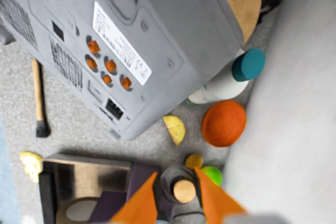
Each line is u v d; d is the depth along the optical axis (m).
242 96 0.379
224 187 0.446
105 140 0.370
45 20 0.166
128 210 0.064
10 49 0.282
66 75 0.232
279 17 0.326
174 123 0.364
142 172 0.332
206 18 0.127
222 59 0.135
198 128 0.394
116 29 0.130
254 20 0.246
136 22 0.116
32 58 0.291
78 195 0.400
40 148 0.355
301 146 0.251
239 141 0.405
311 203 0.227
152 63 0.136
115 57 0.154
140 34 0.121
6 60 0.287
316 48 0.247
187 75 0.127
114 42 0.141
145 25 0.115
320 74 0.236
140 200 0.073
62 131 0.348
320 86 0.234
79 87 0.241
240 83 0.205
